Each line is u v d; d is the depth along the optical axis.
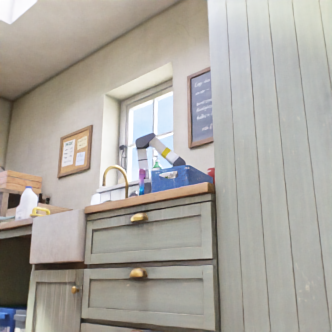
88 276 1.789
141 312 1.524
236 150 1.417
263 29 1.456
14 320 2.265
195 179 1.648
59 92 3.455
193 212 1.462
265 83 1.397
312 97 1.263
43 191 3.263
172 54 2.553
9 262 2.763
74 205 2.918
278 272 1.209
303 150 1.243
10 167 3.777
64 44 3.109
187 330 1.389
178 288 1.439
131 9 2.709
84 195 2.861
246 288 1.270
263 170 1.324
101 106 2.968
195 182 1.645
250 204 1.329
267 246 1.253
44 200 3.130
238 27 1.541
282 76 1.356
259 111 1.388
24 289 2.809
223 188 1.418
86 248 1.844
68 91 3.353
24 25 2.878
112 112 3.007
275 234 1.244
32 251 2.100
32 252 2.098
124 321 1.575
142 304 1.540
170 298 1.454
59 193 3.092
